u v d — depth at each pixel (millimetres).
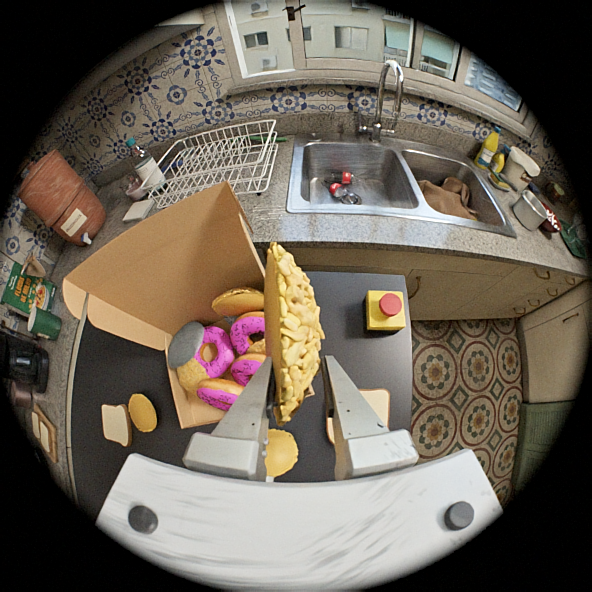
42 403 365
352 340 389
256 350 336
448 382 1062
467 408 963
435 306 915
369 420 56
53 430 312
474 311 949
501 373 992
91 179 796
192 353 328
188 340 337
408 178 558
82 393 384
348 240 478
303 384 81
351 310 412
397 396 336
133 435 338
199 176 668
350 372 366
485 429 863
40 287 482
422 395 1063
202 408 361
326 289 435
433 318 1094
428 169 681
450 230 465
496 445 781
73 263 618
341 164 751
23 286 383
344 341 390
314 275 451
